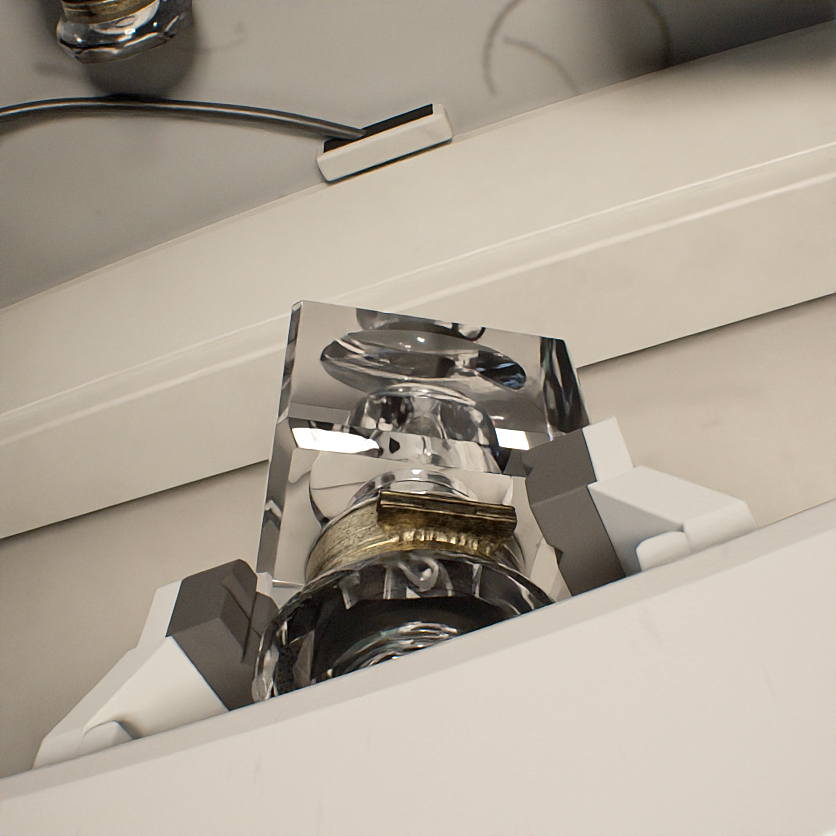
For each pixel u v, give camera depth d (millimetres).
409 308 310
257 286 341
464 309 311
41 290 411
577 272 302
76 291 390
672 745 79
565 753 83
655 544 113
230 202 385
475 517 142
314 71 346
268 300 333
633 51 343
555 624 98
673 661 87
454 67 347
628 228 294
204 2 324
